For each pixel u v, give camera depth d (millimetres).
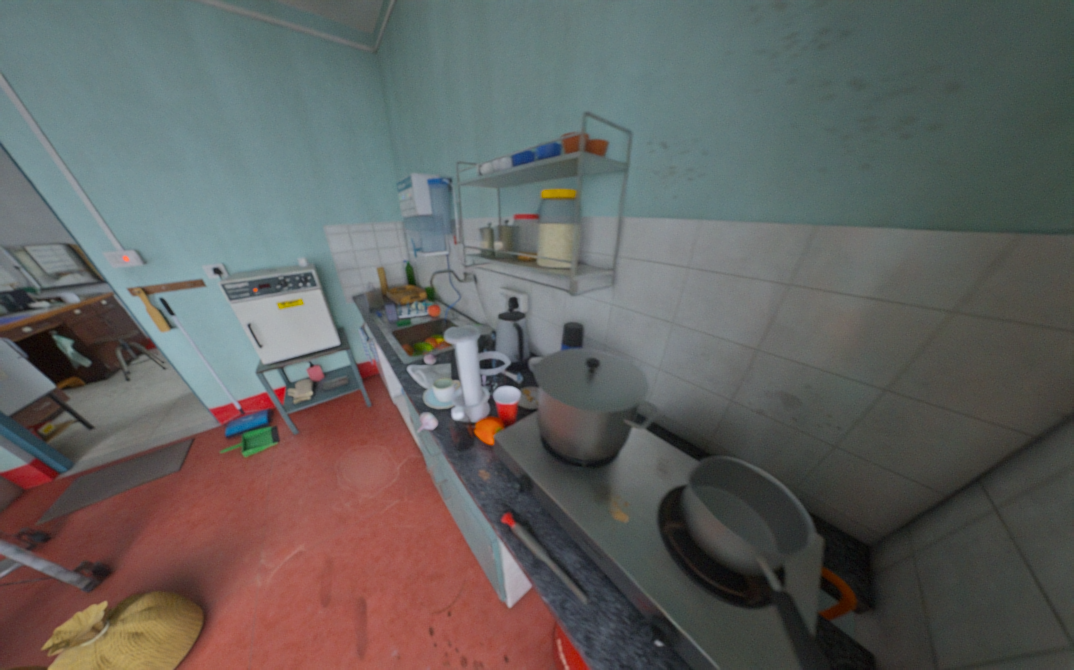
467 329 693
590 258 801
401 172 1902
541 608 980
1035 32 223
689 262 579
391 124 1778
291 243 1763
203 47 1182
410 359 1155
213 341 1677
